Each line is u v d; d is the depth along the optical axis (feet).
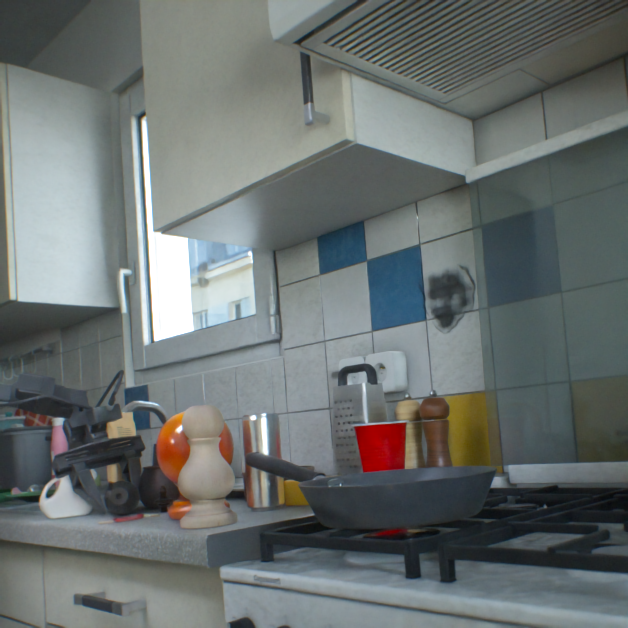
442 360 4.663
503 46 3.629
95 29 8.053
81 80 8.299
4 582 4.758
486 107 4.321
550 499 3.347
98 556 3.830
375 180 4.351
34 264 7.076
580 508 2.892
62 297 7.235
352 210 4.909
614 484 3.894
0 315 7.560
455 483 2.615
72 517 4.171
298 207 4.751
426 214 4.749
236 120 4.371
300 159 3.966
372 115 3.864
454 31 3.471
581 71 3.965
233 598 2.858
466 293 4.519
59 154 7.365
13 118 7.079
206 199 4.596
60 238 7.283
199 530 3.080
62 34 8.644
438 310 4.673
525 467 3.998
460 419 4.565
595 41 3.657
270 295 5.949
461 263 4.555
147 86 5.097
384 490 2.562
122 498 3.934
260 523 3.156
